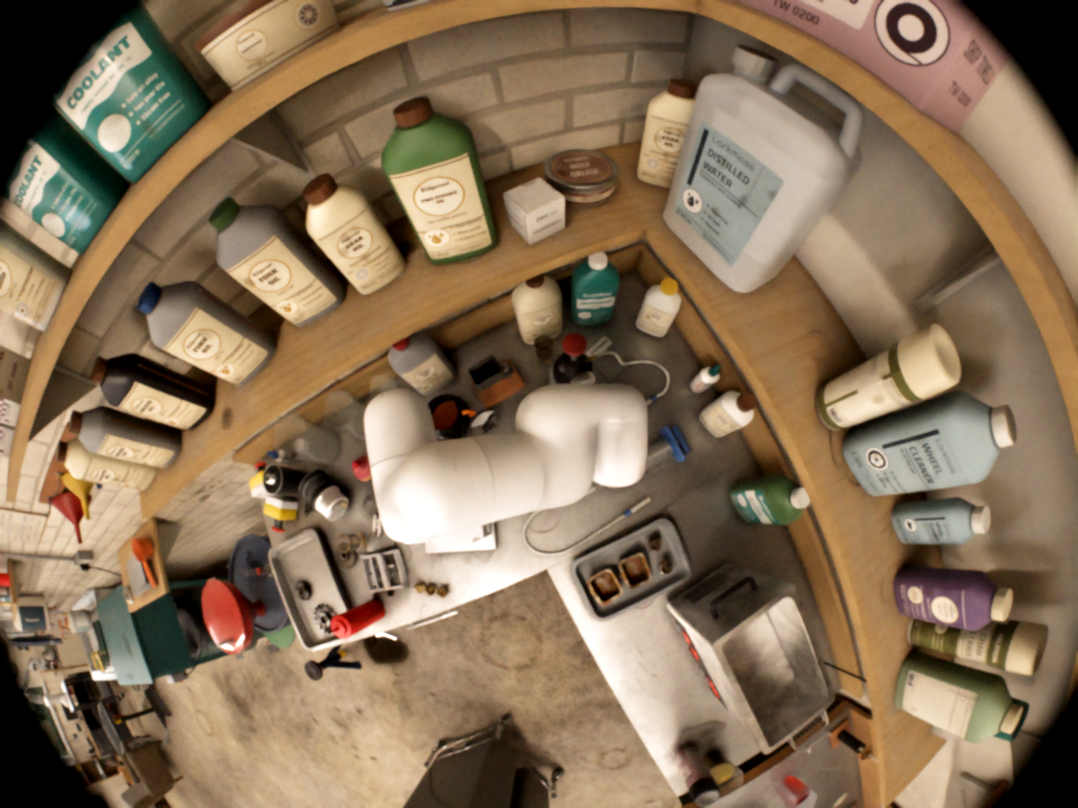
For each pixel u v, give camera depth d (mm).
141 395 261
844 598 565
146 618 718
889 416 270
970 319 179
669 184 446
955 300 191
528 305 680
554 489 303
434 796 777
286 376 405
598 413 328
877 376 245
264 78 98
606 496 754
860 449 305
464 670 1412
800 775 471
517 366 841
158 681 1234
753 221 292
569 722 1315
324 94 224
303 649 1433
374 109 280
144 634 658
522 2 113
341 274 444
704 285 405
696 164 304
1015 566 135
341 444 814
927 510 247
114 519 530
